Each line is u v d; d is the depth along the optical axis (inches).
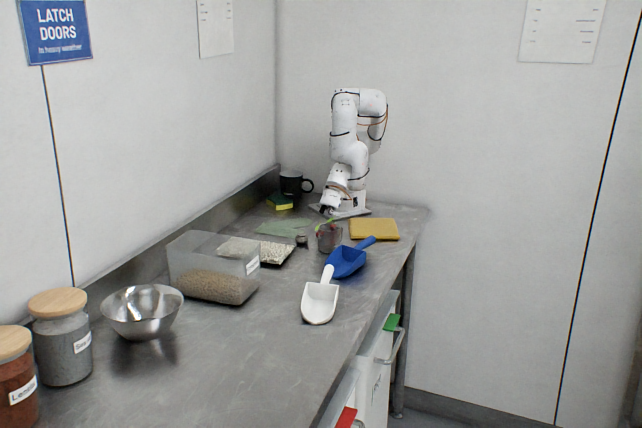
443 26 80.21
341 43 85.51
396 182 89.41
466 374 96.00
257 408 46.40
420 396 100.31
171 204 68.44
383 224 80.86
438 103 83.58
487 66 79.96
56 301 47.47
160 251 66.17
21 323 49.84
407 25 81.69
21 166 48.05
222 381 49.37
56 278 53.34
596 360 88.11
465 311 92.48
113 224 59.35
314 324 57.73
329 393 48.93
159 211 66.40
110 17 55.12
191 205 72.59
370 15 82.93
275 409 46.33
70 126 52.22
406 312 92.81
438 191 87.67
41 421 45.13
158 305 58.25
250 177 87.07
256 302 61.43
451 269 90.99
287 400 47.32
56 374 48.14
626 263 82.32
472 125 83.00
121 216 60.32
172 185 68.07
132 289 57.86
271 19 86.29
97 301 57.54
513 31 77.66
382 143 88.18
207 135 73.79
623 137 77.48
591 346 87.67
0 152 46.12
